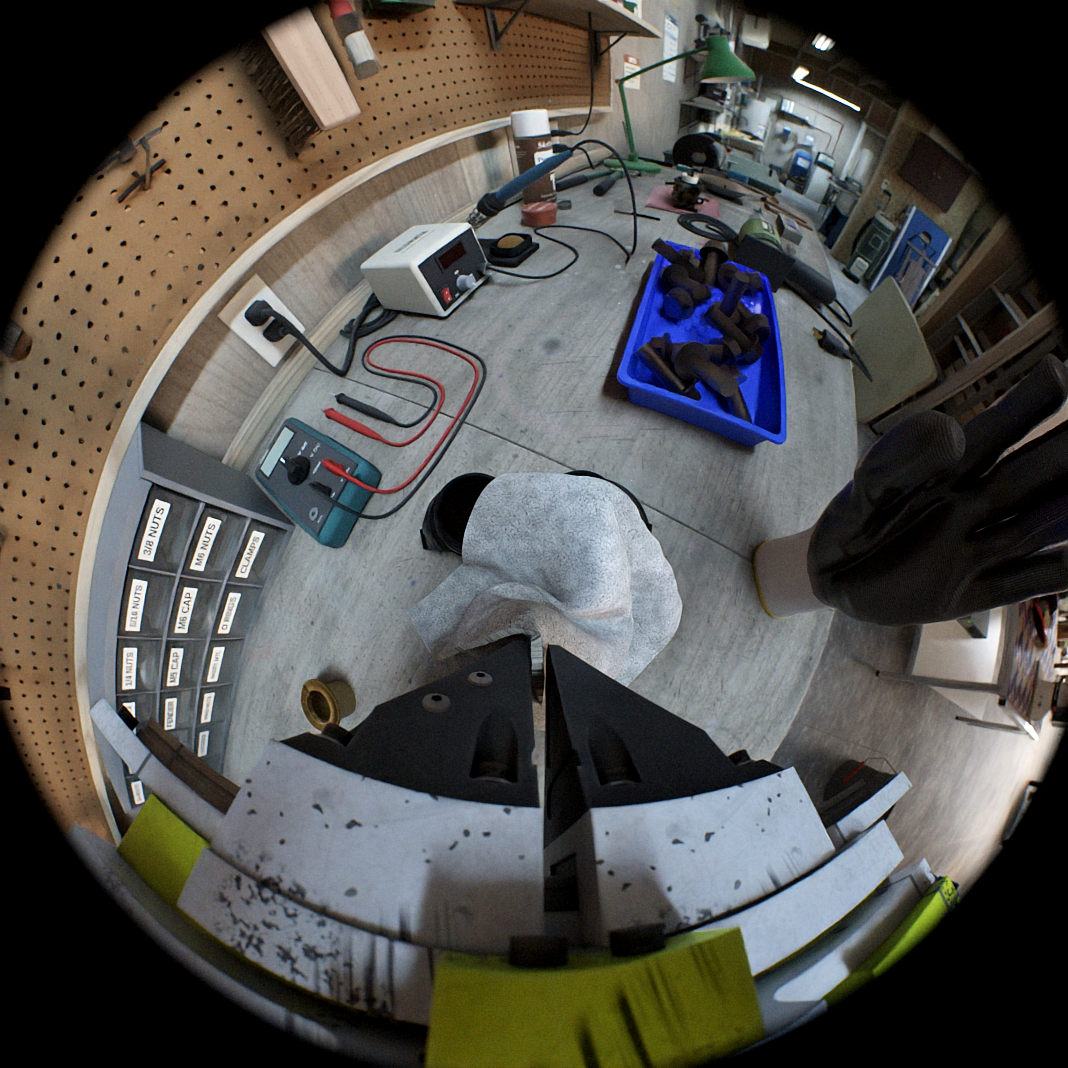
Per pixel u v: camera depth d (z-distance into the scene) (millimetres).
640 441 239
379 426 274
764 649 186
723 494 220
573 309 287
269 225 146
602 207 367
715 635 195
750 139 1034
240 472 270
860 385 1085
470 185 334
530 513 171
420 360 291
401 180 241
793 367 243
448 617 206
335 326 317
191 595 155
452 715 50
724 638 193
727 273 227
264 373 271
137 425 127
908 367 678
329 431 284
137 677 104
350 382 299
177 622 142
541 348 275
